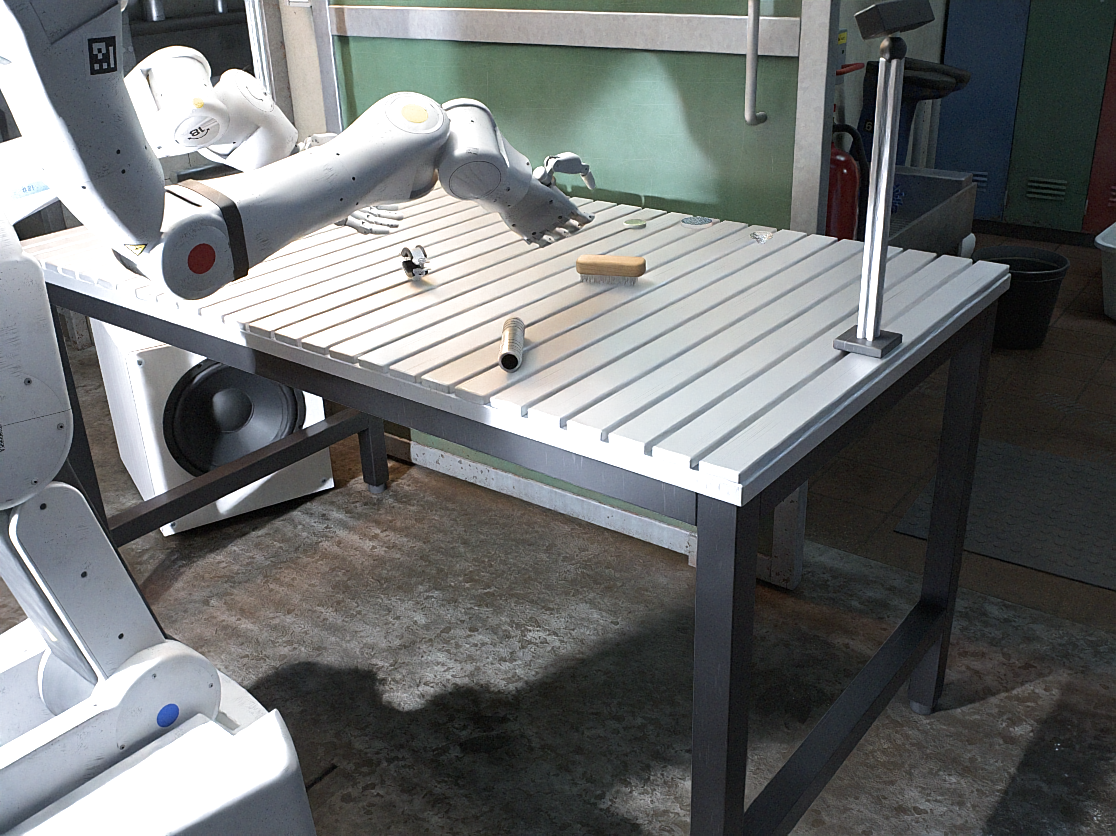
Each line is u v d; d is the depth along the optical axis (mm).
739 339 1300
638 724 1830
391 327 1378
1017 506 2426
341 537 2415
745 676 1135
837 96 3543
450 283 1533
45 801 1193
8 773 1150
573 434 1110
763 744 1776
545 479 2456
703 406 1132
